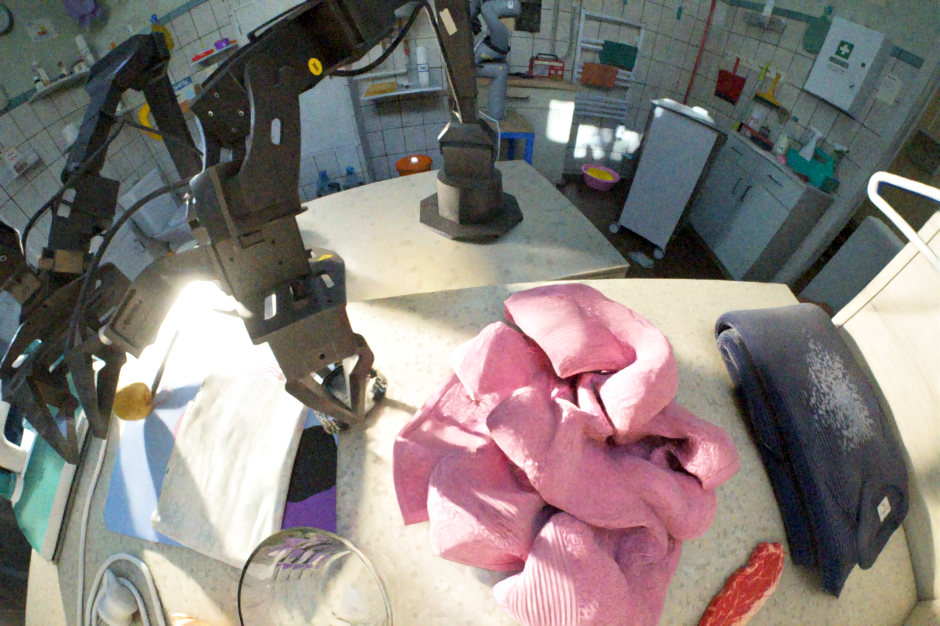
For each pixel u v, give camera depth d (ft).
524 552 0.528
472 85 1.082
